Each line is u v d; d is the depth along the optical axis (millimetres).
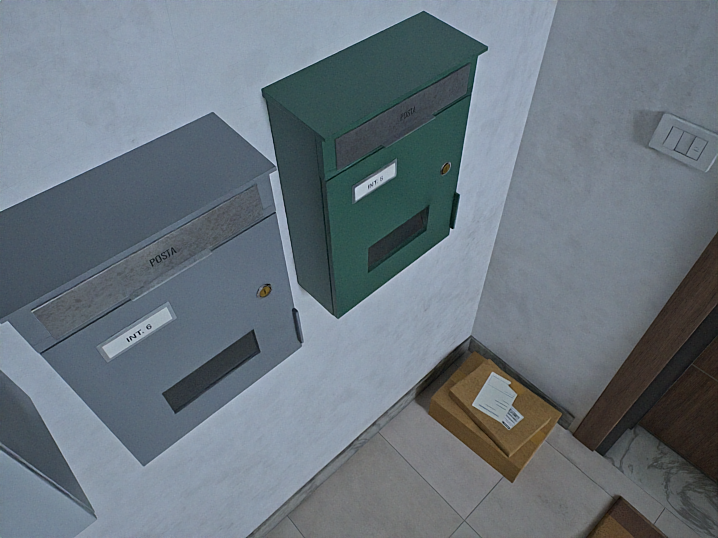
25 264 518
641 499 1725
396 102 698
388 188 825
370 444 1853
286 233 903
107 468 932
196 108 646
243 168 607
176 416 780
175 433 804
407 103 731
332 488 1762
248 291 729
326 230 790
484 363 1850
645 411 1760
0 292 499
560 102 1201
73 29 508
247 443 1249
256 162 614
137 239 541
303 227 846
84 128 567
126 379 660
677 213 1135
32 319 519
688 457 1777
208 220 599
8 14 467
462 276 1608
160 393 723
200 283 653
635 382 1485
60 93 531
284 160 767
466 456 1821
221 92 658
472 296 1782
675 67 985
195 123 650
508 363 1938
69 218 554
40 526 554
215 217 604
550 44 1144
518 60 1110
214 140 633
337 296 908
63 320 541
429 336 1711
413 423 1899
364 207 809
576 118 1192
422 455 1826
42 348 547
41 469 531
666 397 1704
